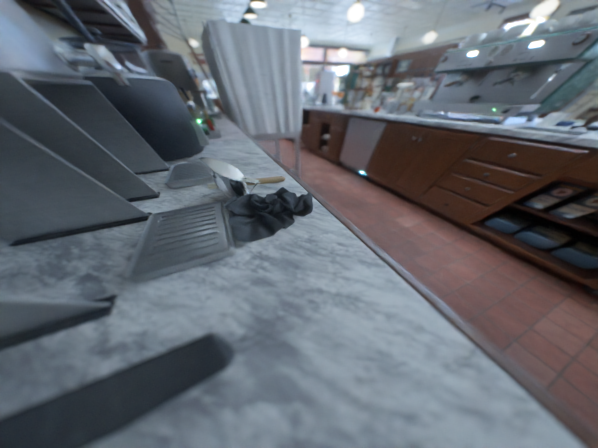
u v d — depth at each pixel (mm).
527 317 827
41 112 190
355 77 5039
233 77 1038
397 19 5608
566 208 884
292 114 1368
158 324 147
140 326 146
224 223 242
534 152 841
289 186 364
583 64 771
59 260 204
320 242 227
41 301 115
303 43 5063
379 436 98
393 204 1672
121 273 189
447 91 1231
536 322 810
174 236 212
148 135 405
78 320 145
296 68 1113
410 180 1528
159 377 107
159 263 178
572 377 653
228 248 207
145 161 410
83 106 298
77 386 116
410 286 178
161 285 177
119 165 263
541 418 104
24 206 195
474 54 950
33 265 198
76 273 189
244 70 1033
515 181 940
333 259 203
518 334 769
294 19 5589
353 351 131
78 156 235
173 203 310
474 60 960
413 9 4965
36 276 186
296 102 1293
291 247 220
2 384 117
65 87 273
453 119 1203
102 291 172
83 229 244
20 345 135
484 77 1047
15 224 208
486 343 135
